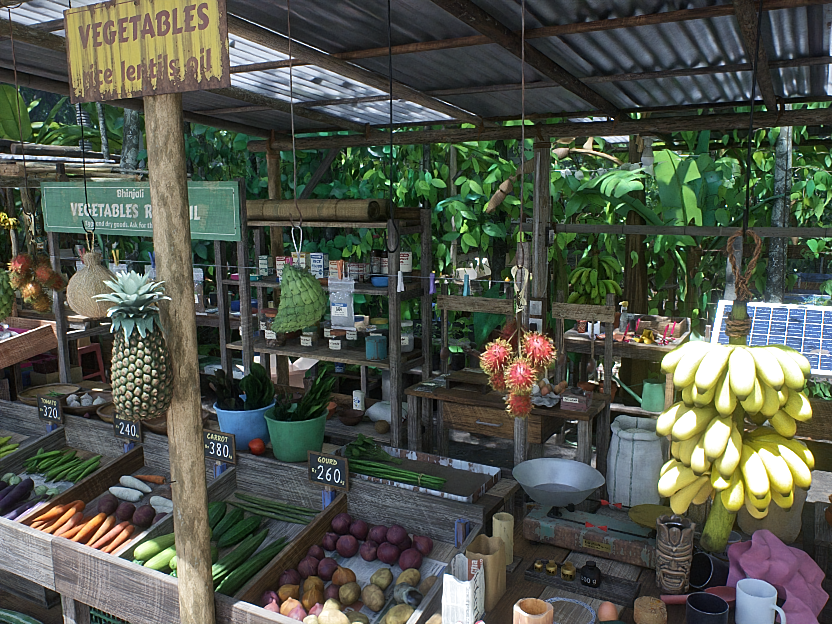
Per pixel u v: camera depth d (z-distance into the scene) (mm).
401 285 2372
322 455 2203
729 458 997
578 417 3225
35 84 3074
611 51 2570
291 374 5395
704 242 5514
